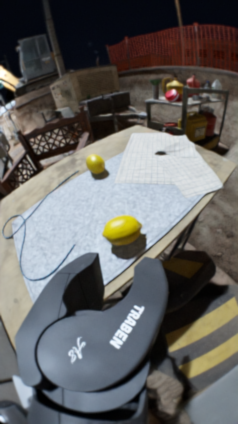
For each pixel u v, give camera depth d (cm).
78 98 193.6
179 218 27.8
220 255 86.1
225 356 31.3
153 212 29.6
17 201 39.9
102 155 48.6
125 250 25.2
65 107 241.7
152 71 226.2
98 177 39.7
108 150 50.4
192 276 48.8
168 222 27.6
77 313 7.1
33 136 103.5
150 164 40.4
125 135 57.9
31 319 5.0
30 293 20.9
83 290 10.1
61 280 8.4
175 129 108.8
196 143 149.6
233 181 74.5
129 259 24.0
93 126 313.9
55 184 41.7
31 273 23.6
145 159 42.4
